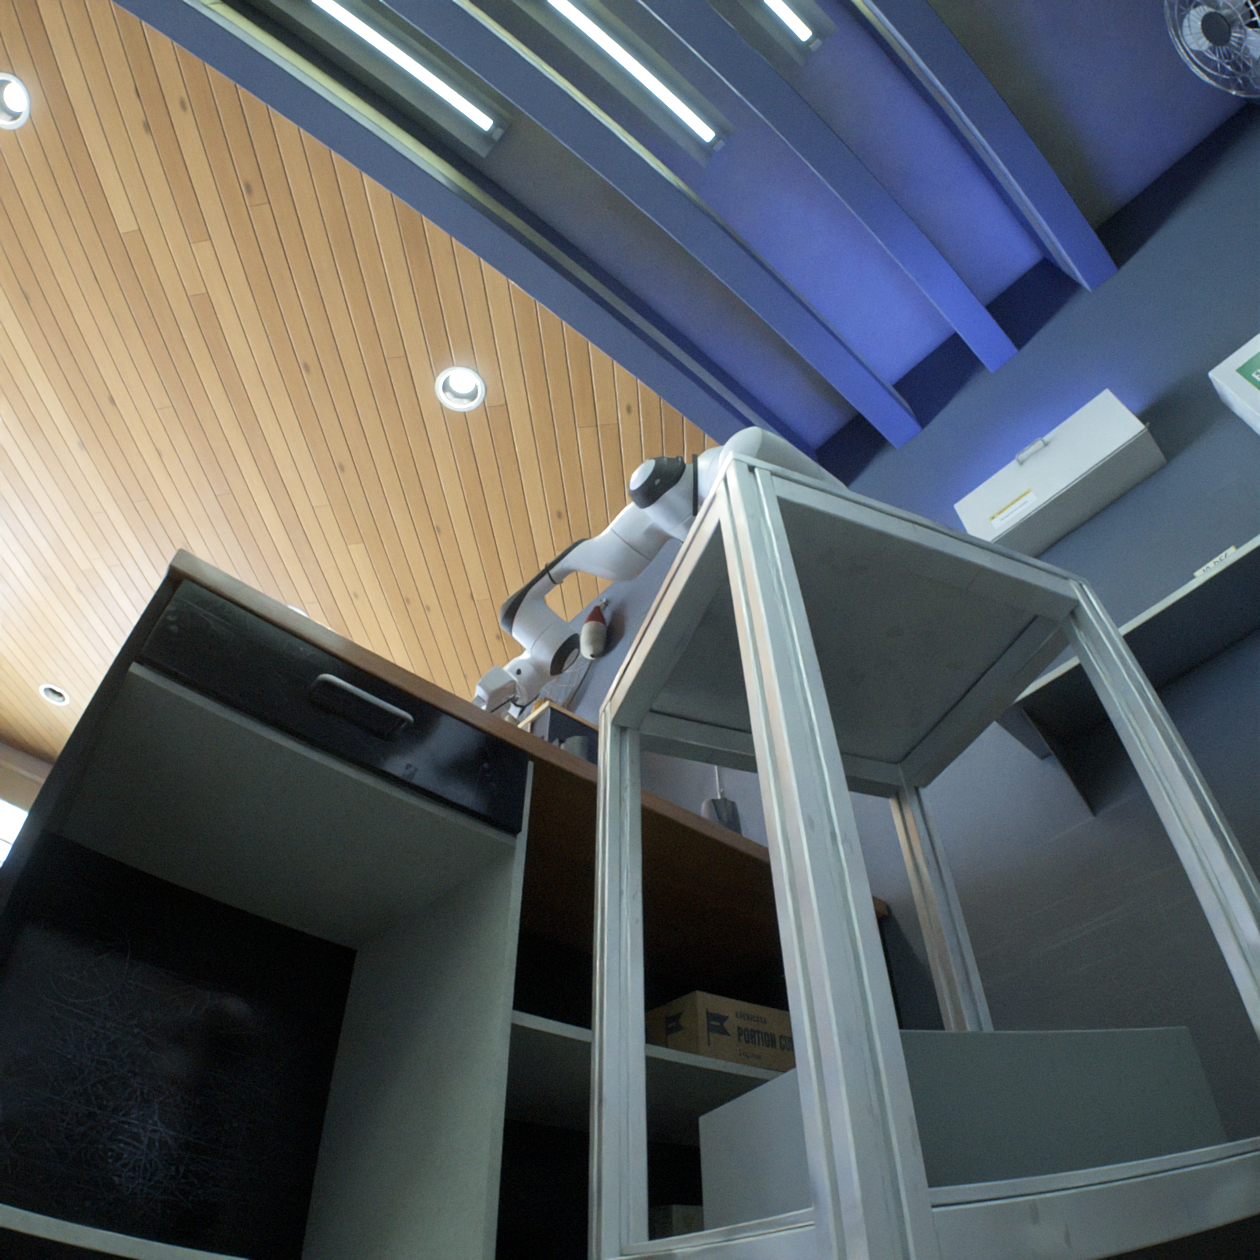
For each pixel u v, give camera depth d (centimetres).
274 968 127.0
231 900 126.6
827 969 36.4
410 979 117.1
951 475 225.4
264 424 302.4
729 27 165.4
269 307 267.0
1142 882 128.7
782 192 225.3
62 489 315.7
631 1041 65.3
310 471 320.6
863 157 217.0
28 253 238.8
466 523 345.9
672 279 245.4
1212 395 162.6
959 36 184.5
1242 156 182.4
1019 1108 41.6
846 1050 33.5
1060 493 172.3
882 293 248.2
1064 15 177.6
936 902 89.2
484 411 305.9
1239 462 150.0
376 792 101.7
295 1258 99.2
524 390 300.3
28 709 427.3
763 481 69.9
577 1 182.9
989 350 226.2
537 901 159.4
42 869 100.2
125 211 234.3
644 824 138.1
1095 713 148.1
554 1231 130.1
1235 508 146.6
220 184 232.7
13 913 76.4
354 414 302.7
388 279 263.9
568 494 337.5
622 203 227.6
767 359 265.8
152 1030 106.4
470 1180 80.4
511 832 112.0
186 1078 105.6
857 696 94.7
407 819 106.5
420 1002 110.9
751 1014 146.6
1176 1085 46.2
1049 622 83.1
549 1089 121.4
